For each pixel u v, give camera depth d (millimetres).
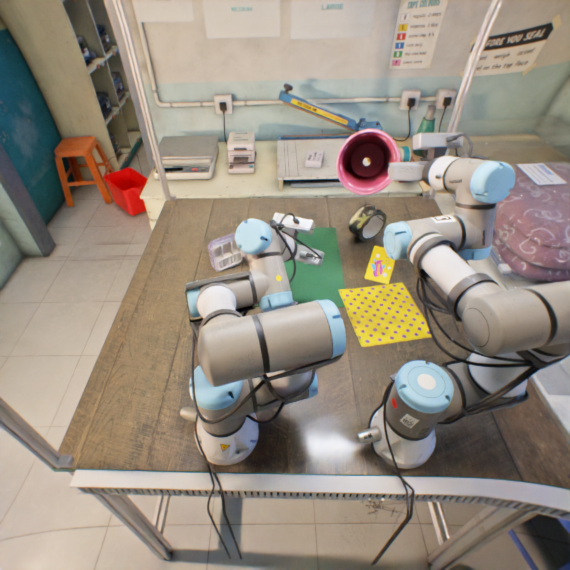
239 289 635
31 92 2802
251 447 737
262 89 1902
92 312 2269
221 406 614
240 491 709
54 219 3001
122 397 843
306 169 1681
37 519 1495
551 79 1888
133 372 889
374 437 713
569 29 1775
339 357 472
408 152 1693
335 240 1228
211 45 1768
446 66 1827
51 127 3020
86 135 3136
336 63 1819
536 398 816
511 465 719
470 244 626
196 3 1659
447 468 717
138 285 1102
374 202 1391
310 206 1385
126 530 1449
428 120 1781
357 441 759
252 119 2005
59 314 2264
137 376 881
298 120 2008
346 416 797
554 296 447
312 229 784
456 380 632
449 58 1804
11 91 2610
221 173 1822
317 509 1482
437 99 1904
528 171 1357
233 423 668
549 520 1466
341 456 738
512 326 429
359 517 1458
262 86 1892
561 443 750
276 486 705
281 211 1366
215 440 695
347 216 1331
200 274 1130
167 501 1324
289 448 752
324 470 720
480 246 627
